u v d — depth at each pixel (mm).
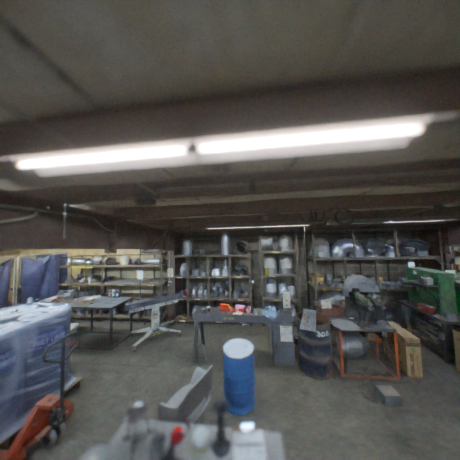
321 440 2054
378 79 889
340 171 1847
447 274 3460
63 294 4774
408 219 3465
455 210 3469
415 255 4440
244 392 2383
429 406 2417
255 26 610
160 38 636
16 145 1178
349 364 3235
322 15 589
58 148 1075
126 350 3832
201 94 920
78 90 879
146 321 5159
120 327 4849
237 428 1284
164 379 3012
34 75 776
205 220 4069
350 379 2902
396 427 2169
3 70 749
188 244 5196
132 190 2014
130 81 813
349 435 2097
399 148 1360
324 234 5392
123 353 3733
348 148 1025
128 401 2621
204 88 868
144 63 727
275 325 3301
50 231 2190
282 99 977
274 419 2304
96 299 4444
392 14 590
